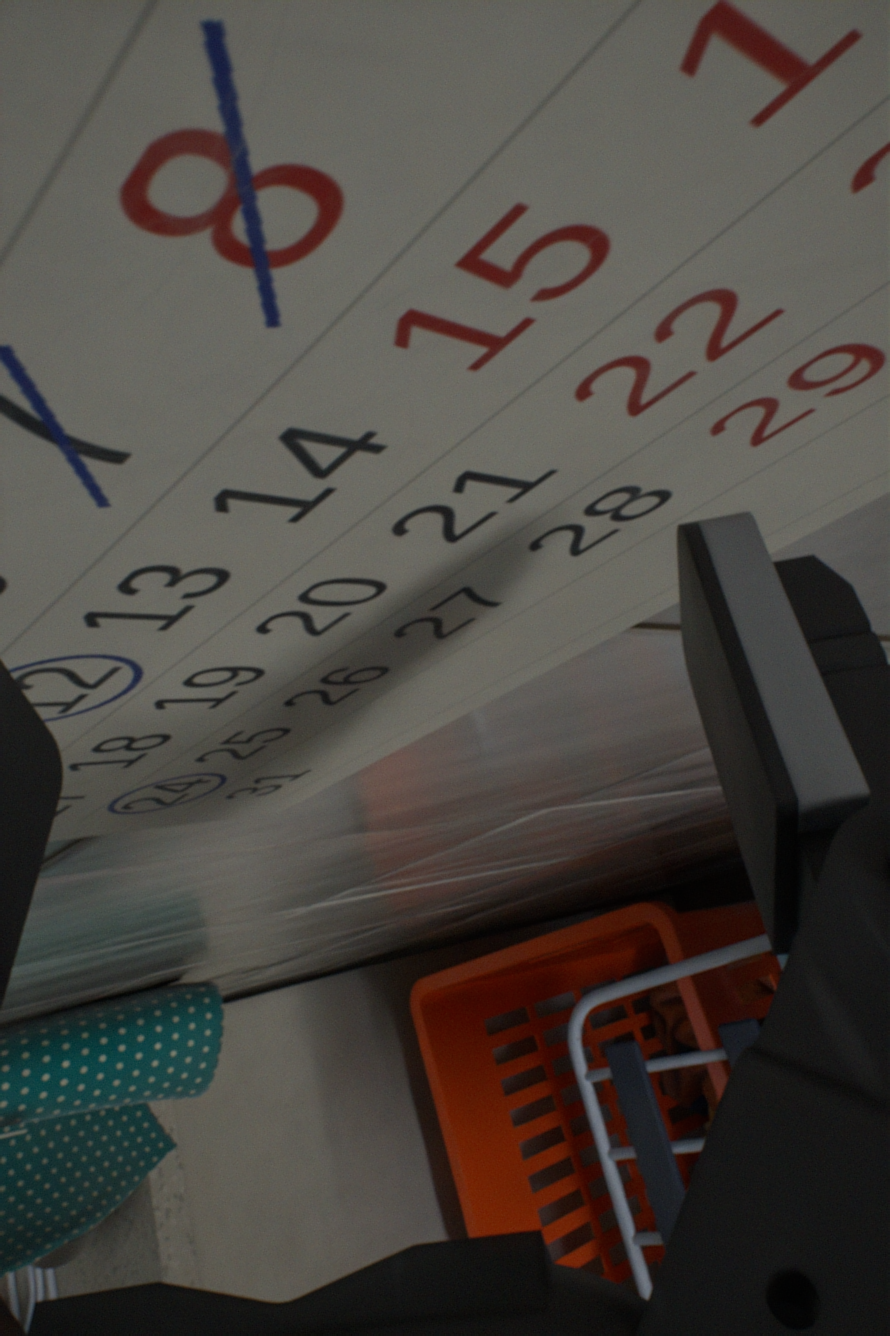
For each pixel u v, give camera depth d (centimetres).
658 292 9.4
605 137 7.5
